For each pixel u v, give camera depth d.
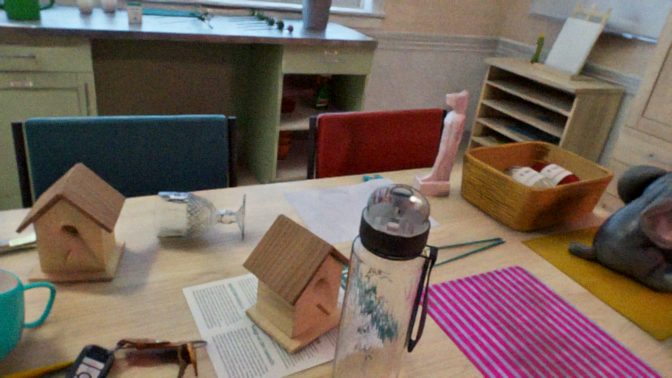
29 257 0.766
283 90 2.918
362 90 2.568
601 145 2.860
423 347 0.692
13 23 1.747
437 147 1.482
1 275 0.597
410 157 1.441
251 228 0.922
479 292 0.822
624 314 0.818
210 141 1.156
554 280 0.887
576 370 0.684
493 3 3.379
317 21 2.474
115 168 1.088
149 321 0.673
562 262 0.945
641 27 2.633
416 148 1.441
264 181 2.667
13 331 0.551
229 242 0.871
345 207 1.040
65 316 0.662
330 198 1.071
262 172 2.683
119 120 1.062
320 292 0.671
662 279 0.869
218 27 2.191
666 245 0.846
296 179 2.681
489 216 1.087
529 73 2.782
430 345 0.697
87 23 1.911
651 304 0.854
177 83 2.563
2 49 1.760
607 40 2.822
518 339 0.727
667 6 2.507
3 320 0.536
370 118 1.327
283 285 0.624
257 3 2.653
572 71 2.758
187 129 1.125
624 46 2.737
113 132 1.062
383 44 3.123
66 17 1.970
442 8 3.210
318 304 0.673
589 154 2.846
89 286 0.722
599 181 1.078
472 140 3.334
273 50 2.345
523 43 3.357
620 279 0.915
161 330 0.661
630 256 0.885
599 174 1.151
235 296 0.740
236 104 2.761
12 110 1.866
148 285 0.740
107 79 2.403
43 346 0.612
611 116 2.776
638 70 2.681
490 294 0.820
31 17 1.844
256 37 2.130
